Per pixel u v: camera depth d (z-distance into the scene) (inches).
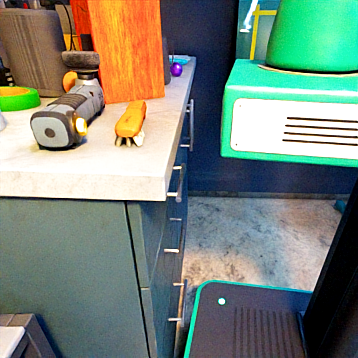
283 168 77.28
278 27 14.93
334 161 12.65
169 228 28.30
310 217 75.09
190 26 58.41
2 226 14.79
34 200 13.93
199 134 71.17
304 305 38.29
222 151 12.95
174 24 58.16
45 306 18.61
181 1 56.11
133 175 12.82
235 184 79.78
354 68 14.98
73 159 13.70
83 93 17.52
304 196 82.65
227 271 56.79
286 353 32.47
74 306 18.70
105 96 22.66
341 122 11.63
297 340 33.95
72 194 13.33
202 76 63.66
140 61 23.49
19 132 16.39
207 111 68.00
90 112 17.61
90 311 19.06
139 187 13.19
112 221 14.77
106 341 21.16
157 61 24.55
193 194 81.28
